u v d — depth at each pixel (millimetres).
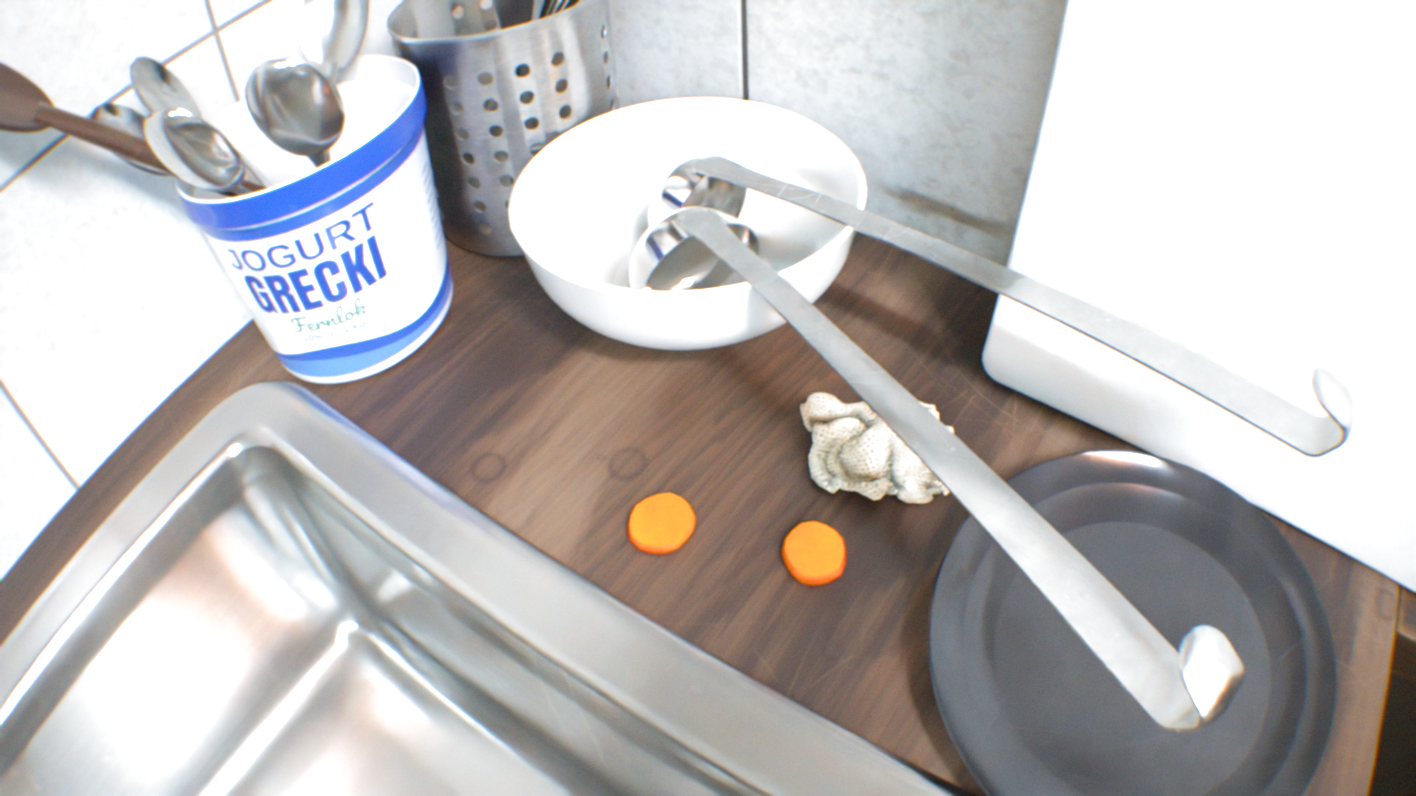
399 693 467
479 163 409
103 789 336
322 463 367
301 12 380
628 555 334
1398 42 190
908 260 448
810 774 273
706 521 344
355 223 336
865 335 411
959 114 386
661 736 290
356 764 437
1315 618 279
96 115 277
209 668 398
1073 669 289
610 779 388
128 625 338
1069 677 287
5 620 303
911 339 409
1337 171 234
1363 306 253
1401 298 240
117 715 340
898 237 341
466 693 448
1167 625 297
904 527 339
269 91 260
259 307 356
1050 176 312
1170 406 336
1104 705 279
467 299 439
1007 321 363
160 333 389
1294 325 278
